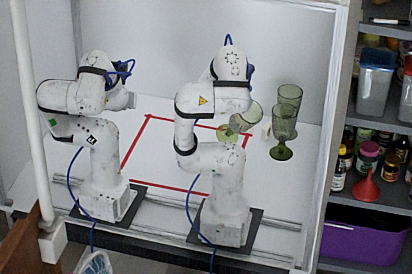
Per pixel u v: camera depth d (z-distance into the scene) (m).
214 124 2.581
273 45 2.447
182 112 1.875
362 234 3.050
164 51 2.575
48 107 1.912
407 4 2.573
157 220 2.238
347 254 3.148
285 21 2.383
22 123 2.343
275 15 2.380
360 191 2.913
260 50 2.471
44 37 2.385
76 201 2.190
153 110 2.636
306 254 2.051
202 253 2.146
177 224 2.227
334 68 1.692
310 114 2.567
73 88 1.896
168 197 2.283
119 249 2.196
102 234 2.197
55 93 1.895
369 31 2.477
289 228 2.209
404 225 3.204
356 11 1.996
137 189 2.299
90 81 1.896
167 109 2.641
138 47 2.593
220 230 2.095
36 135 1.232
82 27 2.606
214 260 2.126
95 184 2.184
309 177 2.384
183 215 2.255
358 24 2.287
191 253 2.146
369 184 2.904
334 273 3.293
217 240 2.122
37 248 1.362
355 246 3.105
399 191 2.953
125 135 2.533
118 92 2.072
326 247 3.153
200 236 2.154
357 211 3.327
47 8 2.365
